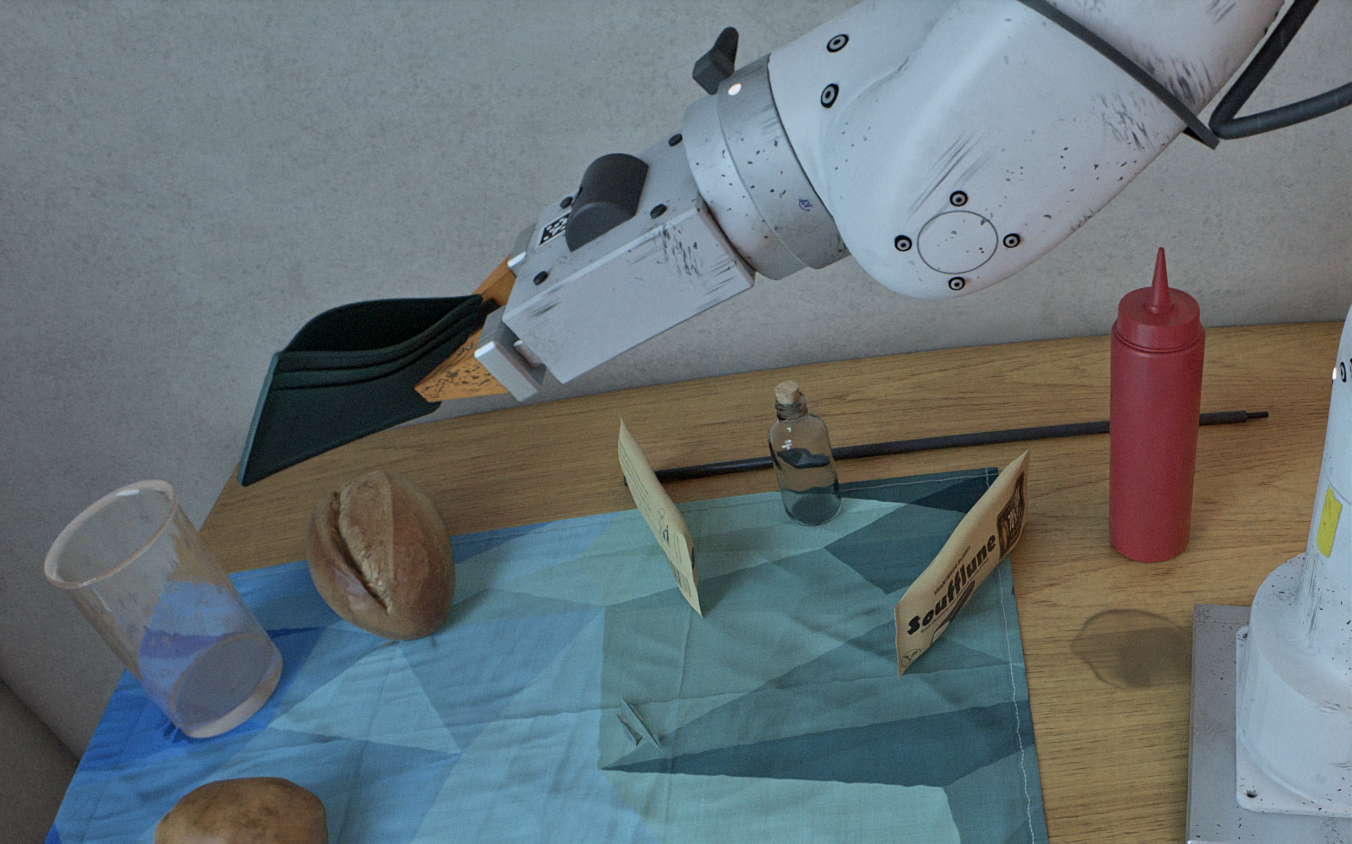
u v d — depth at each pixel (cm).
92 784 63.8
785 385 68.1
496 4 62.4
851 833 59.4
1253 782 58.1
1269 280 85.9
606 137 71.1
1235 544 72.2
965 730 63.4
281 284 75.0
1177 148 76.6
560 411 86.1
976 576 67.6
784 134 33.5
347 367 36.1
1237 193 79.7
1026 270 83.6
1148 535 69.4
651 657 68.2
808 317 84.8
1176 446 64.2
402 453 84.4
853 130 30.7
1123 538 70.6
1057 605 69.4
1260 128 30.0
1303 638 53.9
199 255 71.6
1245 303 87.5
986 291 84.7
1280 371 84.4
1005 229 31.8
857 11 33.2
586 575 73.3
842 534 74.3
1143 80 27.2
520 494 79.6
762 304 83.4
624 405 85.9
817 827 59.7
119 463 84.4
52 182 64.7
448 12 62.2
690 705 65.5
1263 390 82.9
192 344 77.3
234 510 81.8
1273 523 73.3
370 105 66.0
